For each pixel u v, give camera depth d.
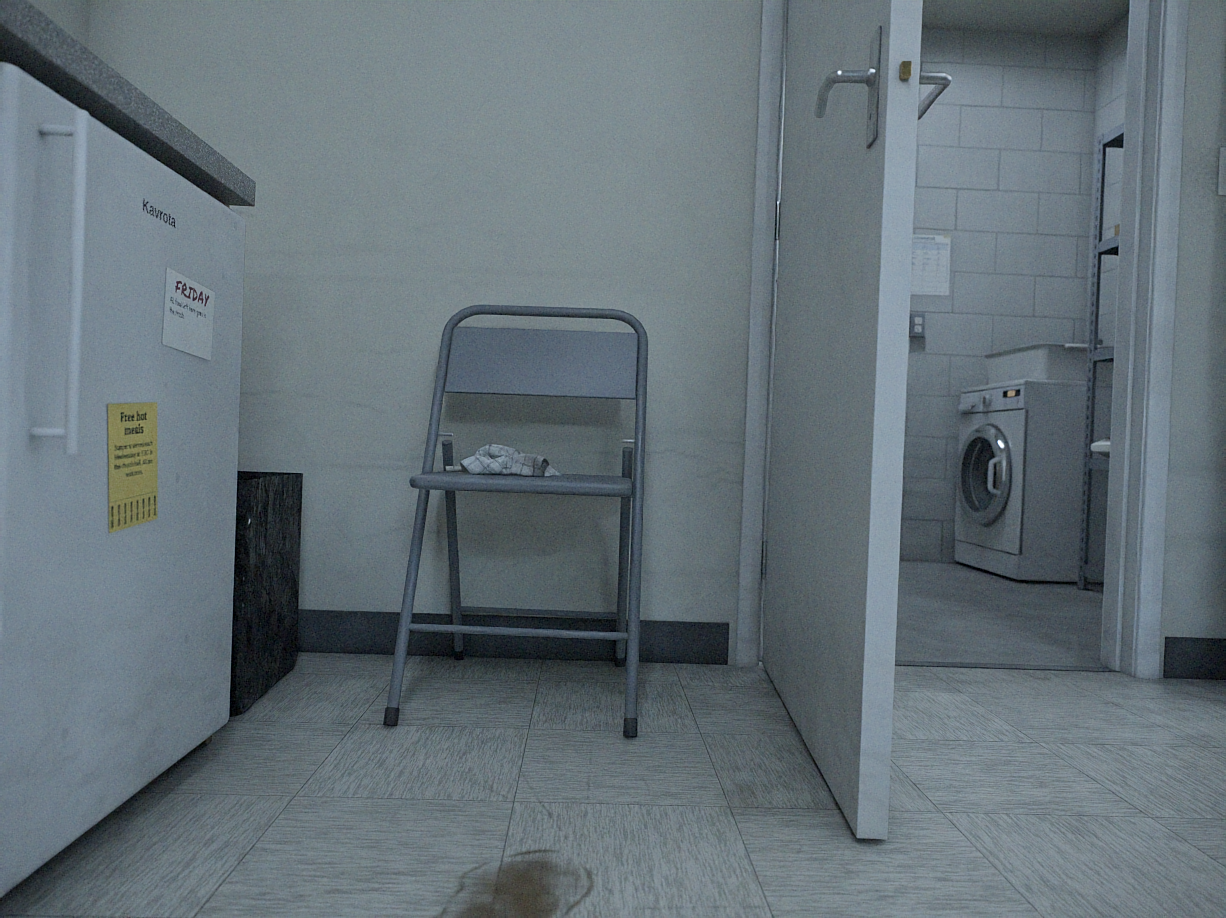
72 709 0.920
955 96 4.107
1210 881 1.031
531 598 1.971
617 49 1.963
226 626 1.312
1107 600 2.123
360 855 1.015
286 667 1.745
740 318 1.979
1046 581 3.594
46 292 0.849
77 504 0.915
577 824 1.120
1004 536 3.616
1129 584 2.040
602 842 1.072
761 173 1.963
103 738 0.982
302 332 1.947
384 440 1.956
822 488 1.384
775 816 1.168
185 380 1.148
